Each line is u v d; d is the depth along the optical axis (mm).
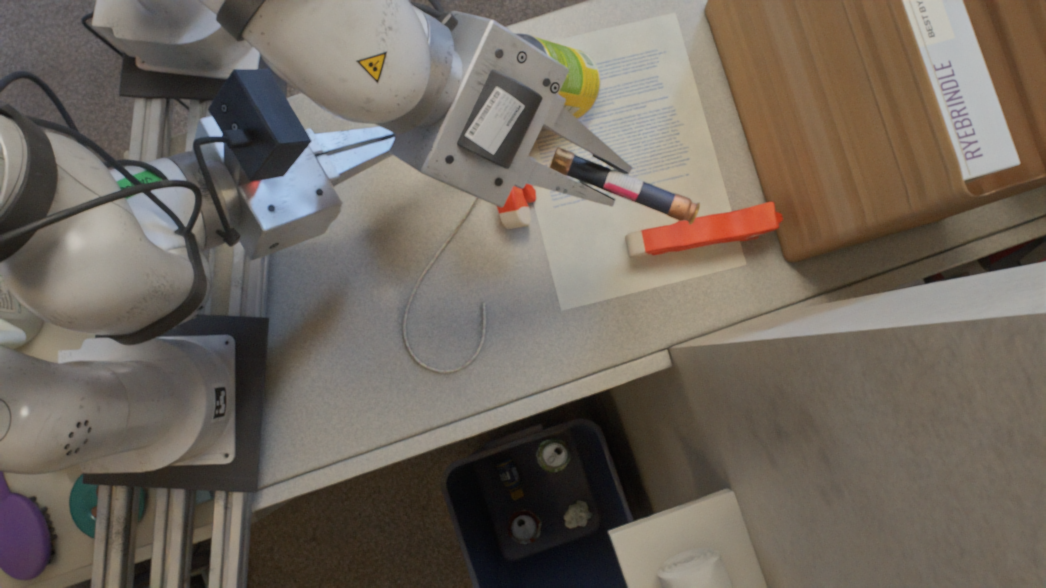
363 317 805
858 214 637
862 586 481
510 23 1793
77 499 873
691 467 904
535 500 1688
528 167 547
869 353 370
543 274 813
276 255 810
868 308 470
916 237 823
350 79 383
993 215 827
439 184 820
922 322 320
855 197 635
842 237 675
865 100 579
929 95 501
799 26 646
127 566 765
